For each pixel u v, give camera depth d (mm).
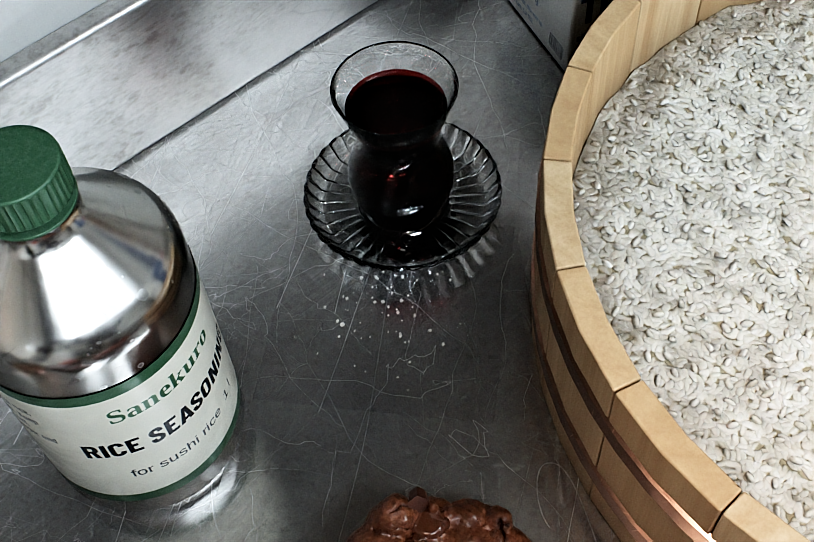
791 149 533
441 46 666
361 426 520
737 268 492
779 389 452
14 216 355
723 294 484
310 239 585
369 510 495
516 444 511
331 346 546
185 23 585
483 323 550
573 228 453
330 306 560
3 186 353
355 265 574
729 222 508
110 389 401
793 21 588
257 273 574
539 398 525
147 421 430
